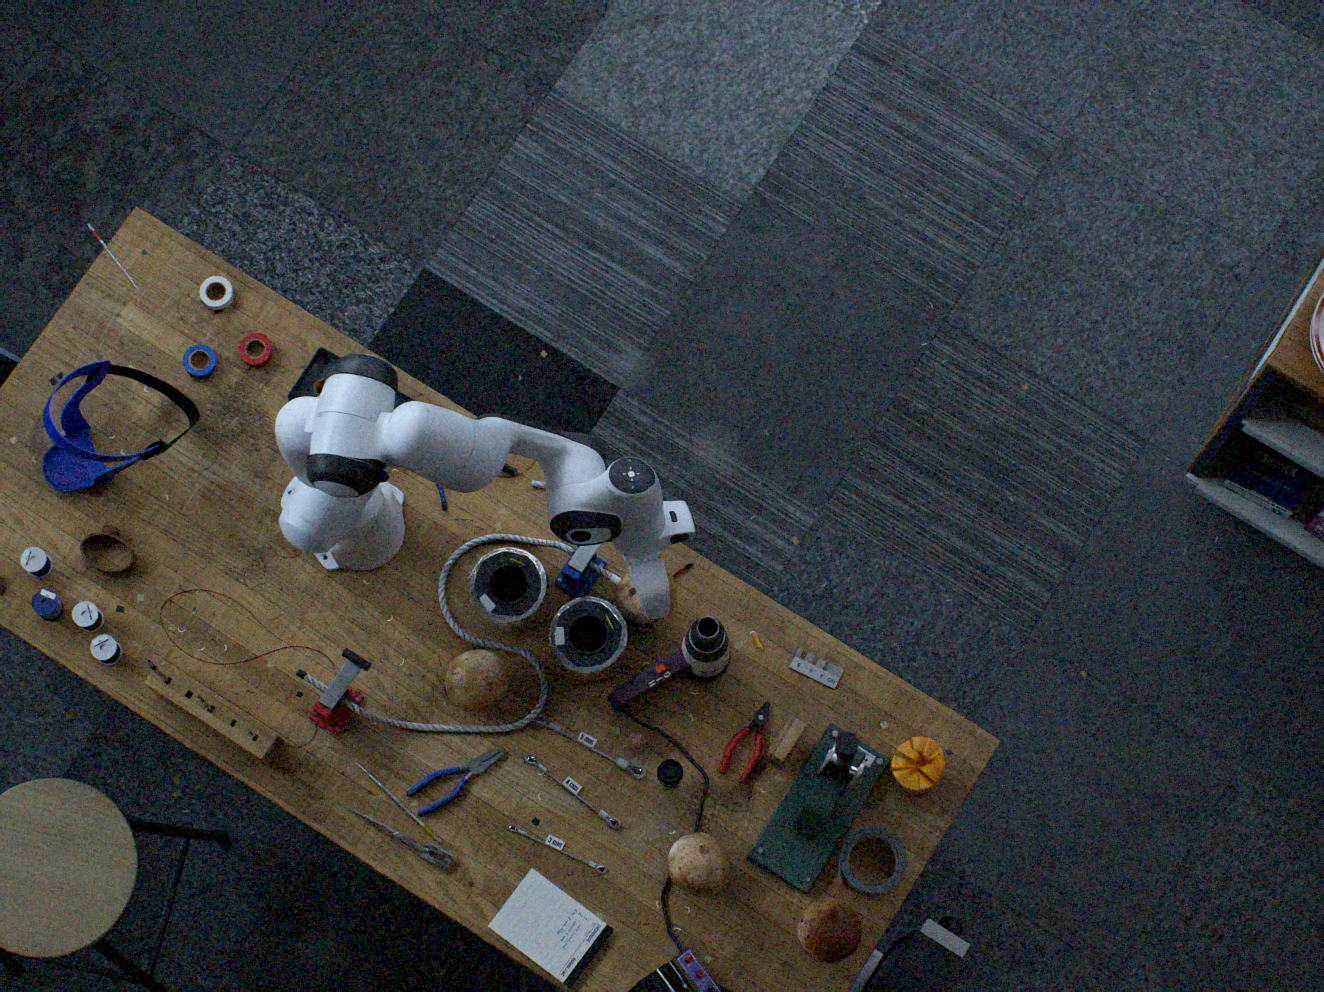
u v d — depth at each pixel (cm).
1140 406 543.2
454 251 551.1
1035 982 511.2
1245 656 529.2
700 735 435.1
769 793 432.6
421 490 446.0
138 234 458.1
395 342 545.5
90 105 559.3
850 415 542.1
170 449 447.6
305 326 453.8
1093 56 564.5
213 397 450.2
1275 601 532.3
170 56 562.5
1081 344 546.8
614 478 391.3
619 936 426.0
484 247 551.4
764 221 553.5
